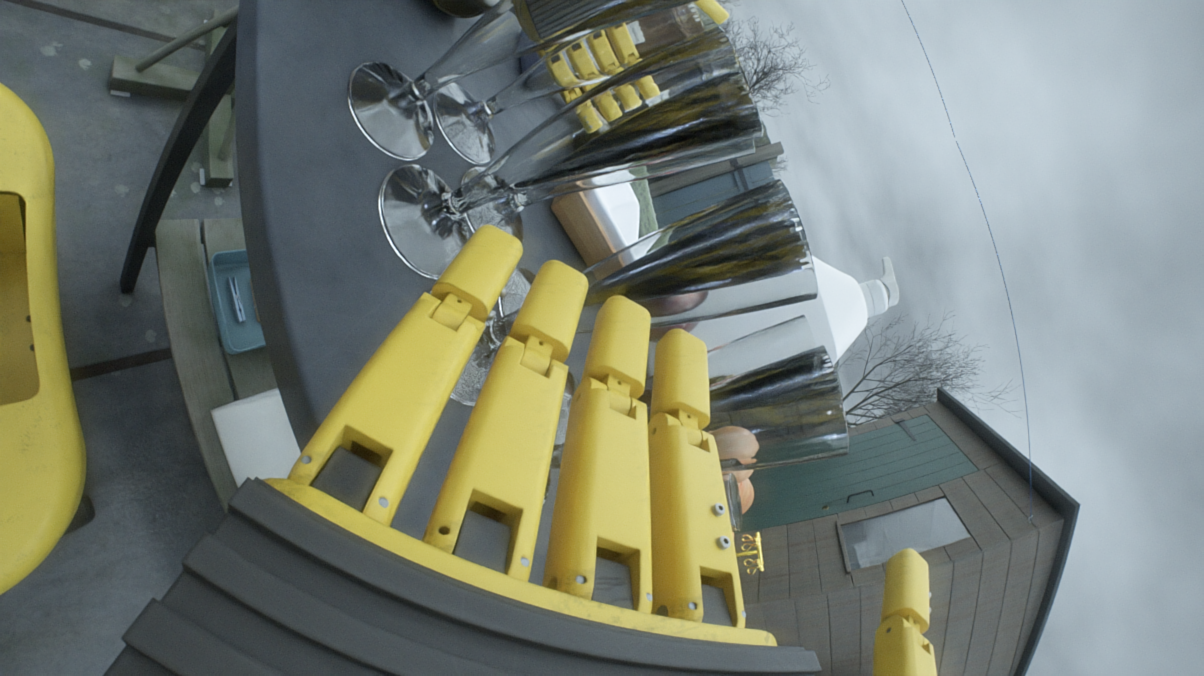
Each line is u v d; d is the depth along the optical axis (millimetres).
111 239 412
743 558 1708
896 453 1987
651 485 86
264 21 121
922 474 1686
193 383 395
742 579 1564
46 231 180
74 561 258
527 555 51
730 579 65
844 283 422
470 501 57
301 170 141
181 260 404
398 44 213
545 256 333
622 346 102
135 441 404
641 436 83
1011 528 1035
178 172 290
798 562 1526
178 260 399
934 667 61
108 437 362
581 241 380
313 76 150
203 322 427
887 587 93
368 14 188
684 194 2682
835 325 402
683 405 101
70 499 167
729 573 65
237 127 129
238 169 130
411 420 57
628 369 98
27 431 146
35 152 164
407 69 218
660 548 70
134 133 448
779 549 1667
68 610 227
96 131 376
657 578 66
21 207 204
